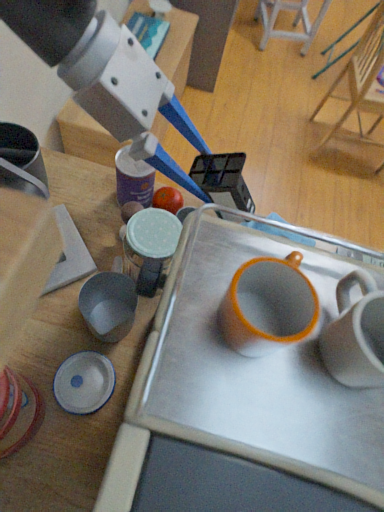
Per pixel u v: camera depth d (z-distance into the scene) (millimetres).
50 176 683
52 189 669
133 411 227
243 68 2548
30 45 240
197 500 211
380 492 229
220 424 231
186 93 2306
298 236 702
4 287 129
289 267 234
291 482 223
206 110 2254
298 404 245
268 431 233
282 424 237
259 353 238
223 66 2521
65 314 556
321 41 2894
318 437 236
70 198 666
